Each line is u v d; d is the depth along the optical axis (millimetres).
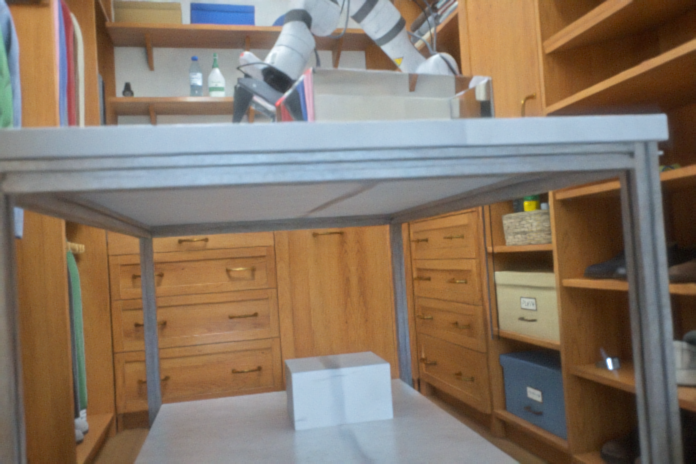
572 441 1613
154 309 1914
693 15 1613
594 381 1637
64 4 2220
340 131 735
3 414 656
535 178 1097
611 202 1675
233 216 1739
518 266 2139
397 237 2092
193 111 3049
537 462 1834
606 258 1663
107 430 2411
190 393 2540
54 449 1686
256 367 2609
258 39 3075
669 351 823
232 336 2584
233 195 1182
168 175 703
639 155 827
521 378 1958
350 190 1231
